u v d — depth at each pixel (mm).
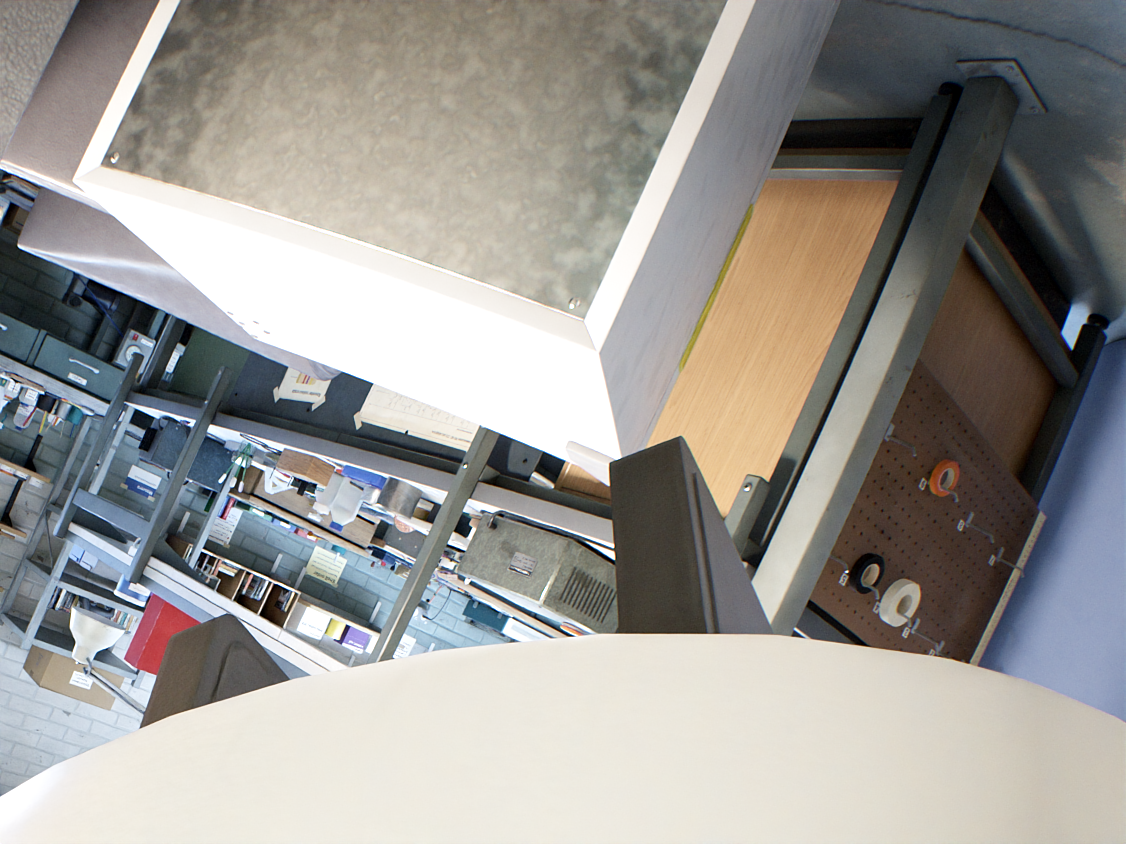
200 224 921
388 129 836
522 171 797
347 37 845
